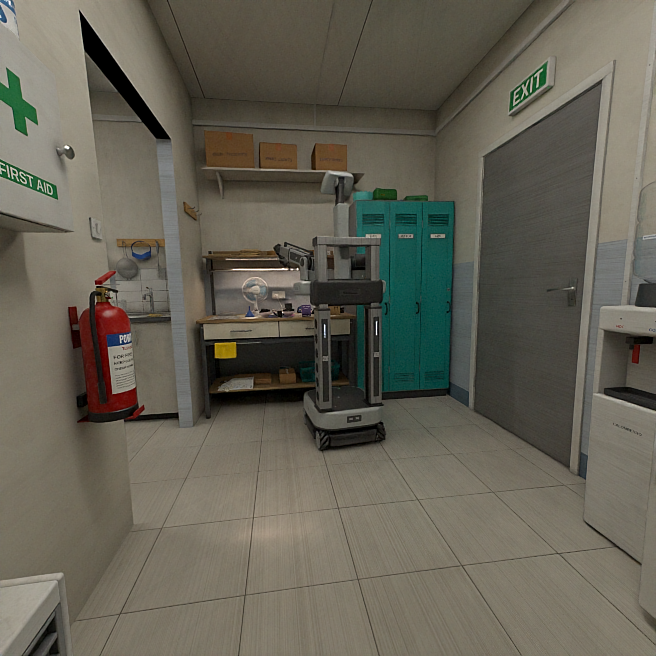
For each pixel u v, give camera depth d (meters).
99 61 1.569
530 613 1.107
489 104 2.526
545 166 2.032
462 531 1.470
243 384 2.971
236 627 1.077
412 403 3.071
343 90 2.951
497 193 2.468
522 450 2.172
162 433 2.538
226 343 2.689
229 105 3.068
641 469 1.255
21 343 0.923
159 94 2.159
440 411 2.864
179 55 2.488
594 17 1.712
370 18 2.182
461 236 2.954
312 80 2.804
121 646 1.032
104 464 1.322
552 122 1.974
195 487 1.834
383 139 3.288
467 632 1.049
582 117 1.787
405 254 2.998
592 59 1.725
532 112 2.118
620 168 1.601
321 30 2.272
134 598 1.188
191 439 2.424
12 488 0.878
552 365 2.030
